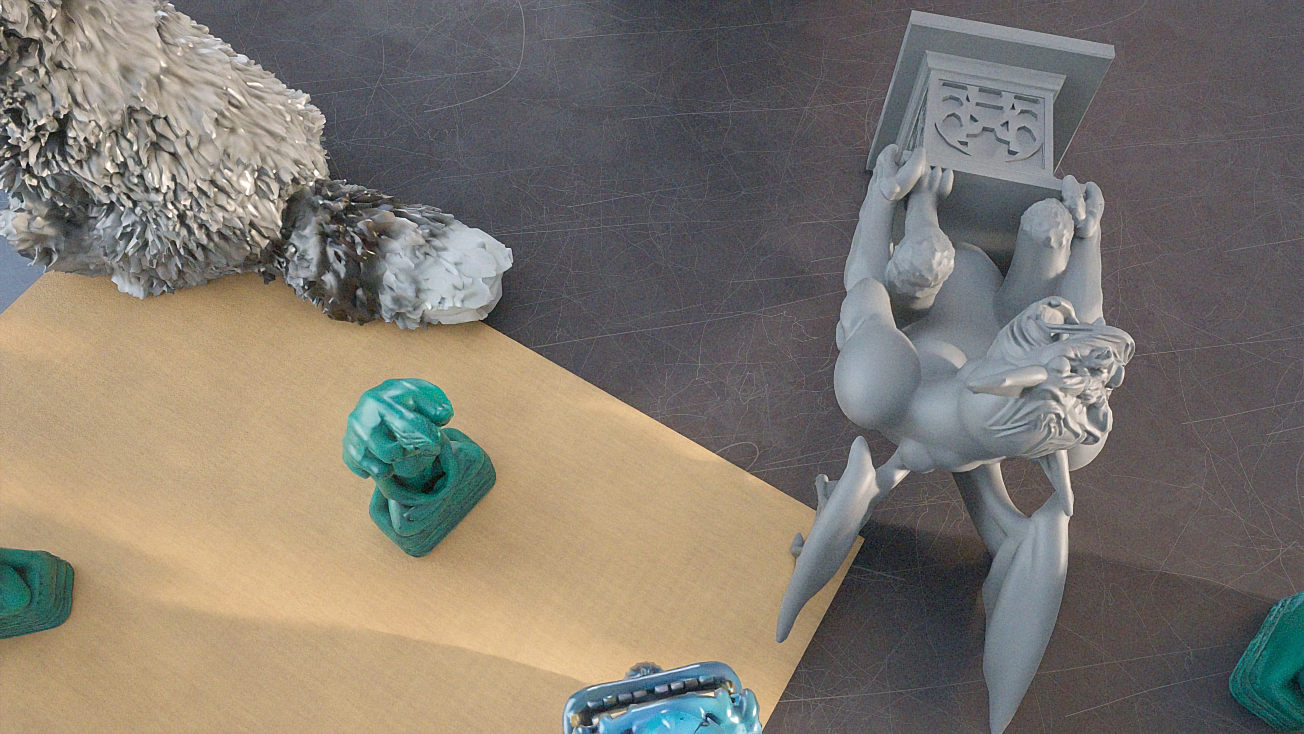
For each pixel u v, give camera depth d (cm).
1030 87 48.6
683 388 50.5
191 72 46.3
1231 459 48.5
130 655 44.2
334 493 47.6
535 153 57.6
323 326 51.9
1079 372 32.7
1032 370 31.8
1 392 50.3
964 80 48.9
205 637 44.5
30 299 52.8
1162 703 43.3
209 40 47.8
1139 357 51.1
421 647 44.3
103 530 46.9
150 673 43.8
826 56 60.9
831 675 44.0
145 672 43.8
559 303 52.9
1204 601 45.3
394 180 56.8
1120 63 60.4
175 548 46.4
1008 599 37.0
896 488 48.0
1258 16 62.2
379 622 44.8
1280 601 44.9
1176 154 57.2
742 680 43.5
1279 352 51.2
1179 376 50.6
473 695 43.3
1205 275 53.4
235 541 46.6
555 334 52.0
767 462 48.6
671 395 50.4
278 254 50.2
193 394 50.1
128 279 52.3
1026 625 36.7
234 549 46.4
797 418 49.7
